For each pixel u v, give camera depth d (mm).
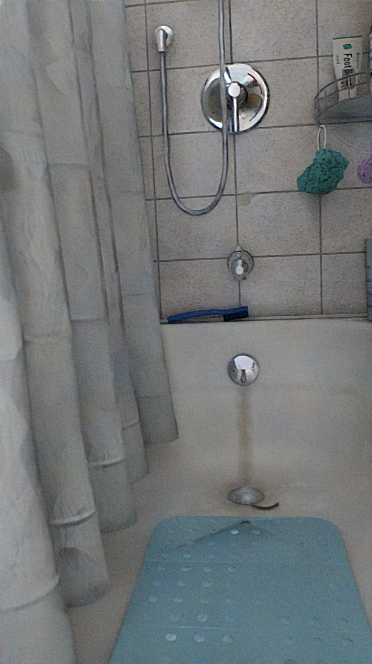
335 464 1239
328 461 1256
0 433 471
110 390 825
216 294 1373
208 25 1282
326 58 1263
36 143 601
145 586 850
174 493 1201
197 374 1329
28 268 599
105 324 812
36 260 602
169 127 1327
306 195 1313
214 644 714
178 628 749
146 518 1087
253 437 1315
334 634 721
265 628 740
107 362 818
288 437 1304
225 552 937
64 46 763
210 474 1283
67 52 766
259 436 1313
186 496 1183
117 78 1159
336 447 1256
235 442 1320
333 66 1264
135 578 885
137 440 1025
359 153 1286
